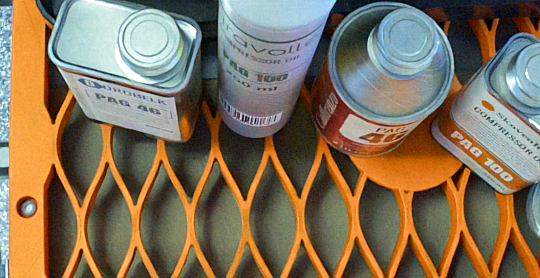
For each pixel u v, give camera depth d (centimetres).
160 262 49.5
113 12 39.1
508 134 41.3
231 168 50.9
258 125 45.2
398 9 38.1
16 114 48.5
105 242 49.6
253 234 50.1
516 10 49.7
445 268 47.7
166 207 50.2
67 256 49.3
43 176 47.8
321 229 50.4
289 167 51.1
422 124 49.6
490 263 48.8
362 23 40.9
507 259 50.5
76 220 49.8
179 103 40.5
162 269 49.4
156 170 48.2
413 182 48.7
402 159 49.0
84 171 50.4
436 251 50.4
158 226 49.9
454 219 49.0
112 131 49.2
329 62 41.3
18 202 47.6
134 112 43.6
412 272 50.0
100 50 38.7
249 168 51.0
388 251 50.2
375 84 39.7
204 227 50.0
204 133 51.3
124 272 46.8
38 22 49.8
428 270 48.0
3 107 125.9
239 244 47.6
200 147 51.1
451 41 53.2
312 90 48.7
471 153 46.8
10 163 47.9
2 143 50.9
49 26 47.9
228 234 50.0
